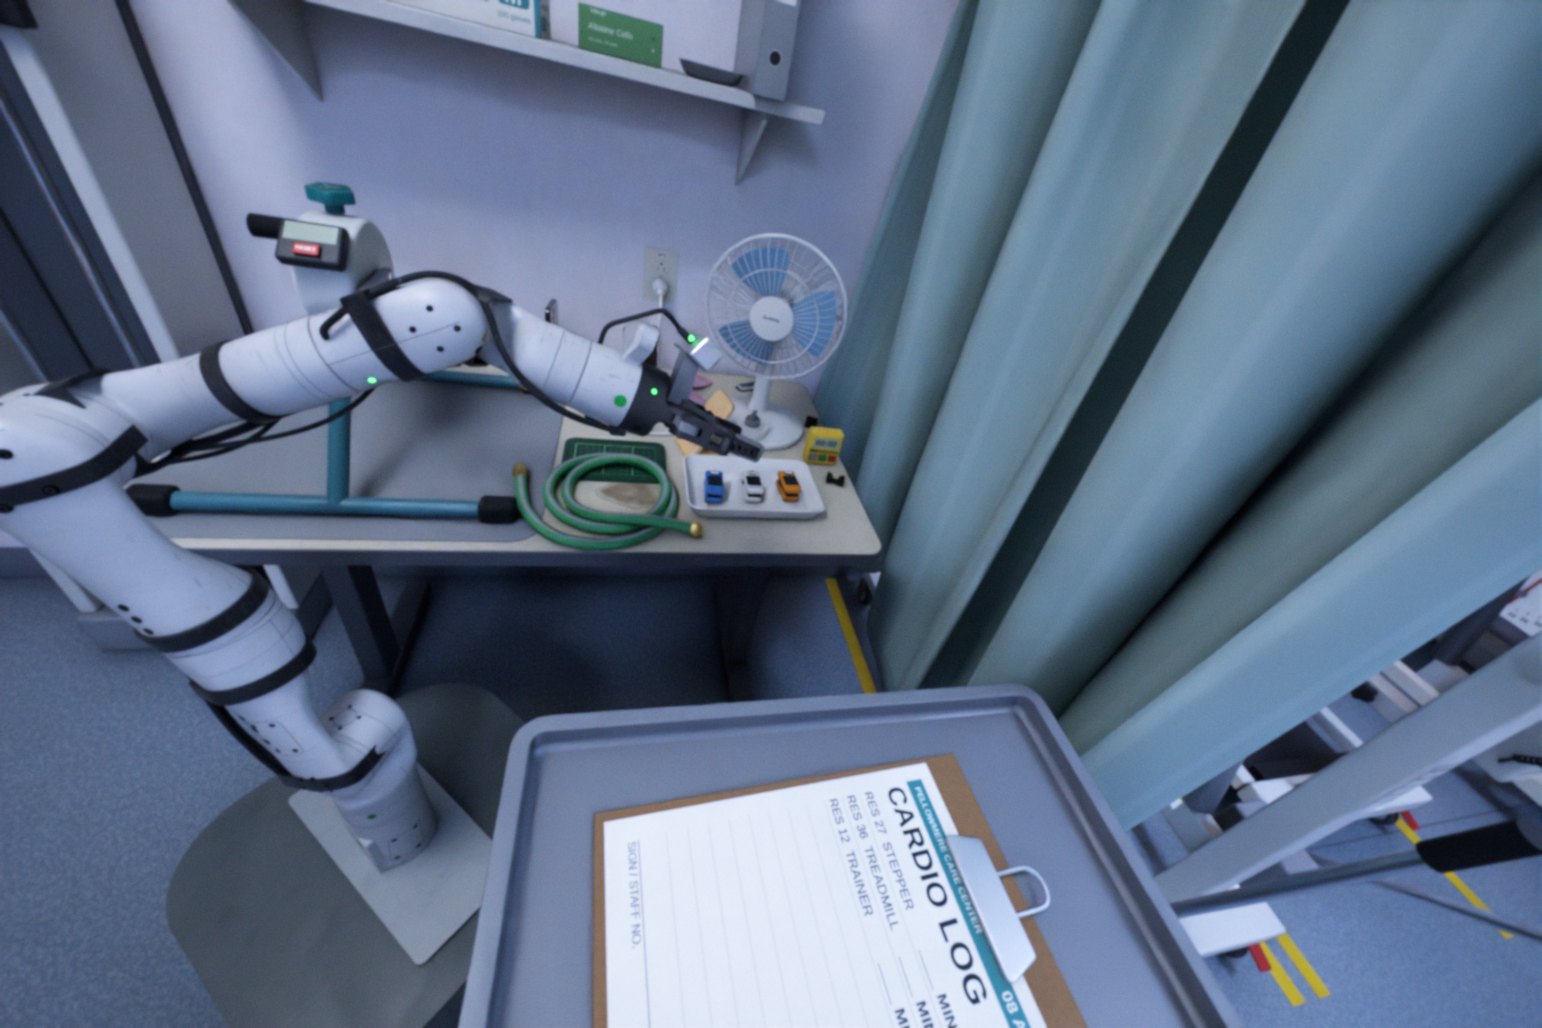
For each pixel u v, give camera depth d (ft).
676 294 4.158
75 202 3.096
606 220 3.760
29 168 2.721
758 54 2.684
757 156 3.703
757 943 1.237
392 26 2.983
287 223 2.212
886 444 4.149
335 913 2.569
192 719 3.953
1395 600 1.382
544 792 1.403
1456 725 2.358
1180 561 2.100
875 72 3.543
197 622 1.674
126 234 2.773
